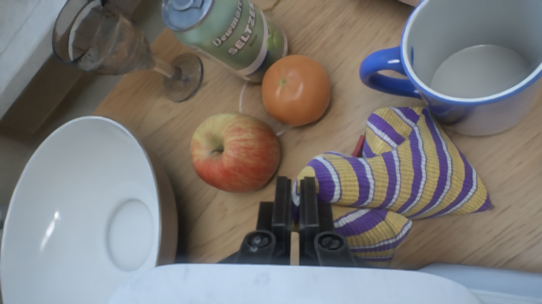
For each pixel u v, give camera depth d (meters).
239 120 0.330
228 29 0.304
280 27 0.382
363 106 0.339
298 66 0.322
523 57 0.276
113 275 0.432
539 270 0.256
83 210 0.464
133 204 0.451
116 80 0.560
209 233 0.398
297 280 0.100
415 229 0.299
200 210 0.409
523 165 0.271
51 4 0.407
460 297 0.095
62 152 0.444
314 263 0.138
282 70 0.326
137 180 0.434
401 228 0.211
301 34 0.387
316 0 0.385
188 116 0.444
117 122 0.372
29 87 0.481
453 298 0.095
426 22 0.246
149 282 0.102
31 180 0.447
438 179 0.250
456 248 0.282
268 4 0.415
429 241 0.292
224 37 0.308
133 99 0.499
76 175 0.460
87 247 0.457
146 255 0.425
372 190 0.209
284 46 0.371
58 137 0.428
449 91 0.299
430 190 0.247
